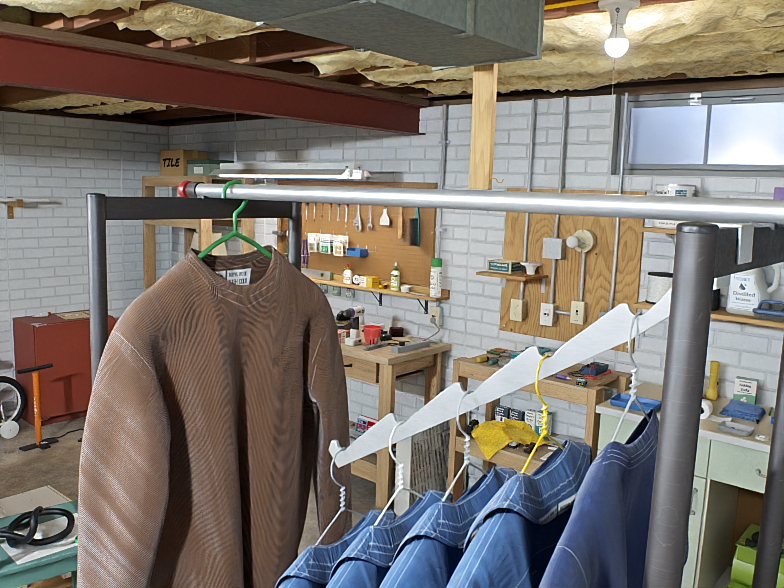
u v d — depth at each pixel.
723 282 0.589
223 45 3.118
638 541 0.660
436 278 3.995
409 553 0.679
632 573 0.663
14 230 5.054
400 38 1.482
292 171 4.033
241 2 1.239
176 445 1.171
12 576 2.339
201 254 1.160
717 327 3.110
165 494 1.088
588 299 3.492
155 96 2.843
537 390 0.681
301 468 1.399
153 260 5.454
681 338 0.502
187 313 1.124
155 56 2.749
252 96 3.207
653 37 2.170
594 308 3.474
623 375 3.340
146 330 1.074
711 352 3.136
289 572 0.794
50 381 4.965
